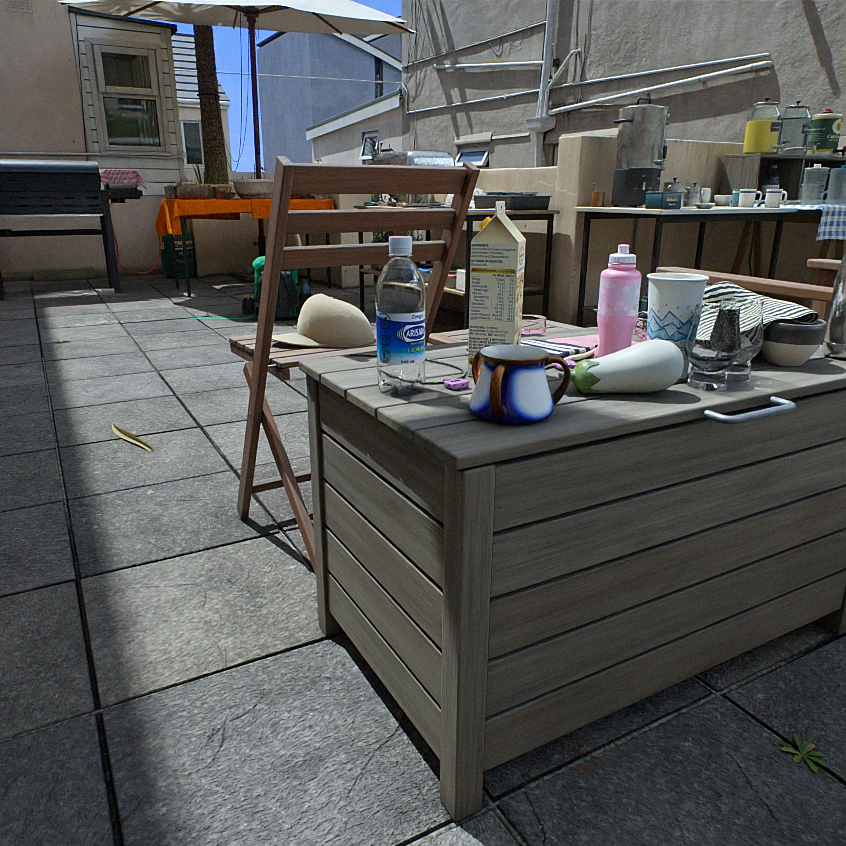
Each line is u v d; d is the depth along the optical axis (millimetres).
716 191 4191
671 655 1101
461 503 800
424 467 882
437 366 1170
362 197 5932
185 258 5500
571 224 3783
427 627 946
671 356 972
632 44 7763
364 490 1072
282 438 2427
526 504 854
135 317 4695
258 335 1465
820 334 1138
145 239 7030
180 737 1099
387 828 944
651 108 3392
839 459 1181
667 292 1049
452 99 11010
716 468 1021
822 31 5970
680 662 1119
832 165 4322
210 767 1042
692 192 3830
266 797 991
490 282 1050
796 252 4719
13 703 1170
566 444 851
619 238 3926
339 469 1155
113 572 1571
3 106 6170
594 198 3596
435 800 987
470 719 905
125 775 1028
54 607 1439
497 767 1045
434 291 1612
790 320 1186
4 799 986
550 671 966
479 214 3572
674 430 951
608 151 3718
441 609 900
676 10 7206
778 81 6373
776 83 6392
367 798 990
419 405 958
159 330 4272
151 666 1262
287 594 1488
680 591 1068
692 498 1013
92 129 6554
